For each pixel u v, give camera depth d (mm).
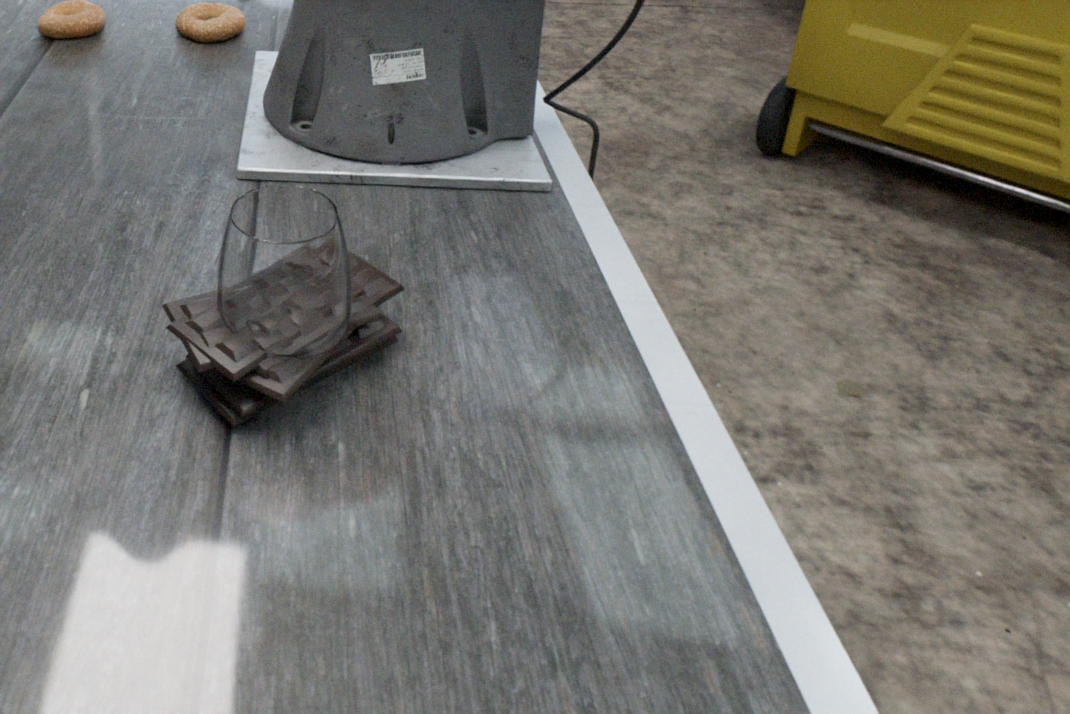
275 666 416
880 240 1916
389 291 609
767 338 1646
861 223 1975
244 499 501
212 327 567
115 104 964
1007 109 1806
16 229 750
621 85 2646
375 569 460
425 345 611
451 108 811
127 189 804
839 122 2096
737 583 449
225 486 509
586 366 590
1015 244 1894
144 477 516
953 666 1105
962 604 1177
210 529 484
